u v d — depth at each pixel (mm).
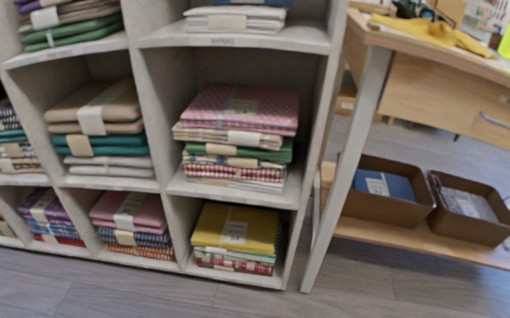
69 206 936
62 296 1137
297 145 936
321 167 1298
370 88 492
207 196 790
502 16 2524
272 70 770
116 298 1133
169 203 847
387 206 1002
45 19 444
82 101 698
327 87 489
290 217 1226
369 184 1075
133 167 805
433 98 459
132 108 645
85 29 467
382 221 1073
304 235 1328
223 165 745
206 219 1076
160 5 498
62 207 1044
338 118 2074
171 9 548
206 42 457
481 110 442
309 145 691
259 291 1153
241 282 1111
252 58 749
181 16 607
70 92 784
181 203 952
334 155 1739
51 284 1171
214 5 518
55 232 1130
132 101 665
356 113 544
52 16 439
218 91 725
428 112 485
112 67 821
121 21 537
